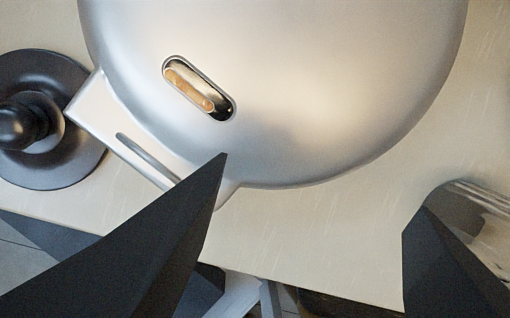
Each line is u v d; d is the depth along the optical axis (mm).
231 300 952
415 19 188
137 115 194
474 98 290
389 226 305
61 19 255
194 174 70
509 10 279
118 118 195
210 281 832
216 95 187
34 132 229
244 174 204
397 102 198
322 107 192
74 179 269
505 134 298
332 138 198
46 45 257
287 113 192
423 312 74
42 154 258
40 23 254
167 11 177
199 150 197
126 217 286
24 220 768
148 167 201
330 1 182
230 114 190
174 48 181
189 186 66
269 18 181
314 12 183
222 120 191
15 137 223
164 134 195
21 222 769
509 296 62
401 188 299
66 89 256
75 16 255
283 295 1126
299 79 188
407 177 298
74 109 192
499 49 284
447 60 201
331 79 190
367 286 314
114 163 277
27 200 277
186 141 195
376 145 206
